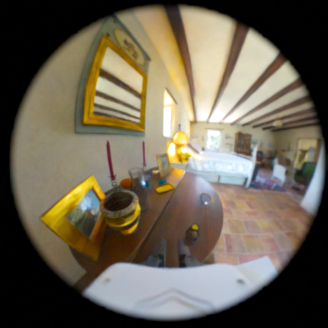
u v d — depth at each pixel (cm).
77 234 9.1
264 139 314.4
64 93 14.7
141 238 19.7
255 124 298.7
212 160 176.5
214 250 48.2
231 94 149.8
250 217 73.1
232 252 40.3
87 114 27.2
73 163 26.8
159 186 54.1
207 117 384.2
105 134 43.4
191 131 511.5
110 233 18.9
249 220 69.1
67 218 9.1
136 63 43.6
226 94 157.3
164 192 48.6
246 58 41.4
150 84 74.8
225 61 63.6
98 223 18.1
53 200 16.0
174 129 190.0
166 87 116.1
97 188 25.7
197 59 75.4
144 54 46.1
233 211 94.3
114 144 51.6
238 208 97.5
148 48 48.8
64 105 17.0
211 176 195.7
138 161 80.3
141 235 20.8
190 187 54.7
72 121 23.0
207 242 17.6
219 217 27.0
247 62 46.9
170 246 17.6
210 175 196.0
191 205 36.8
